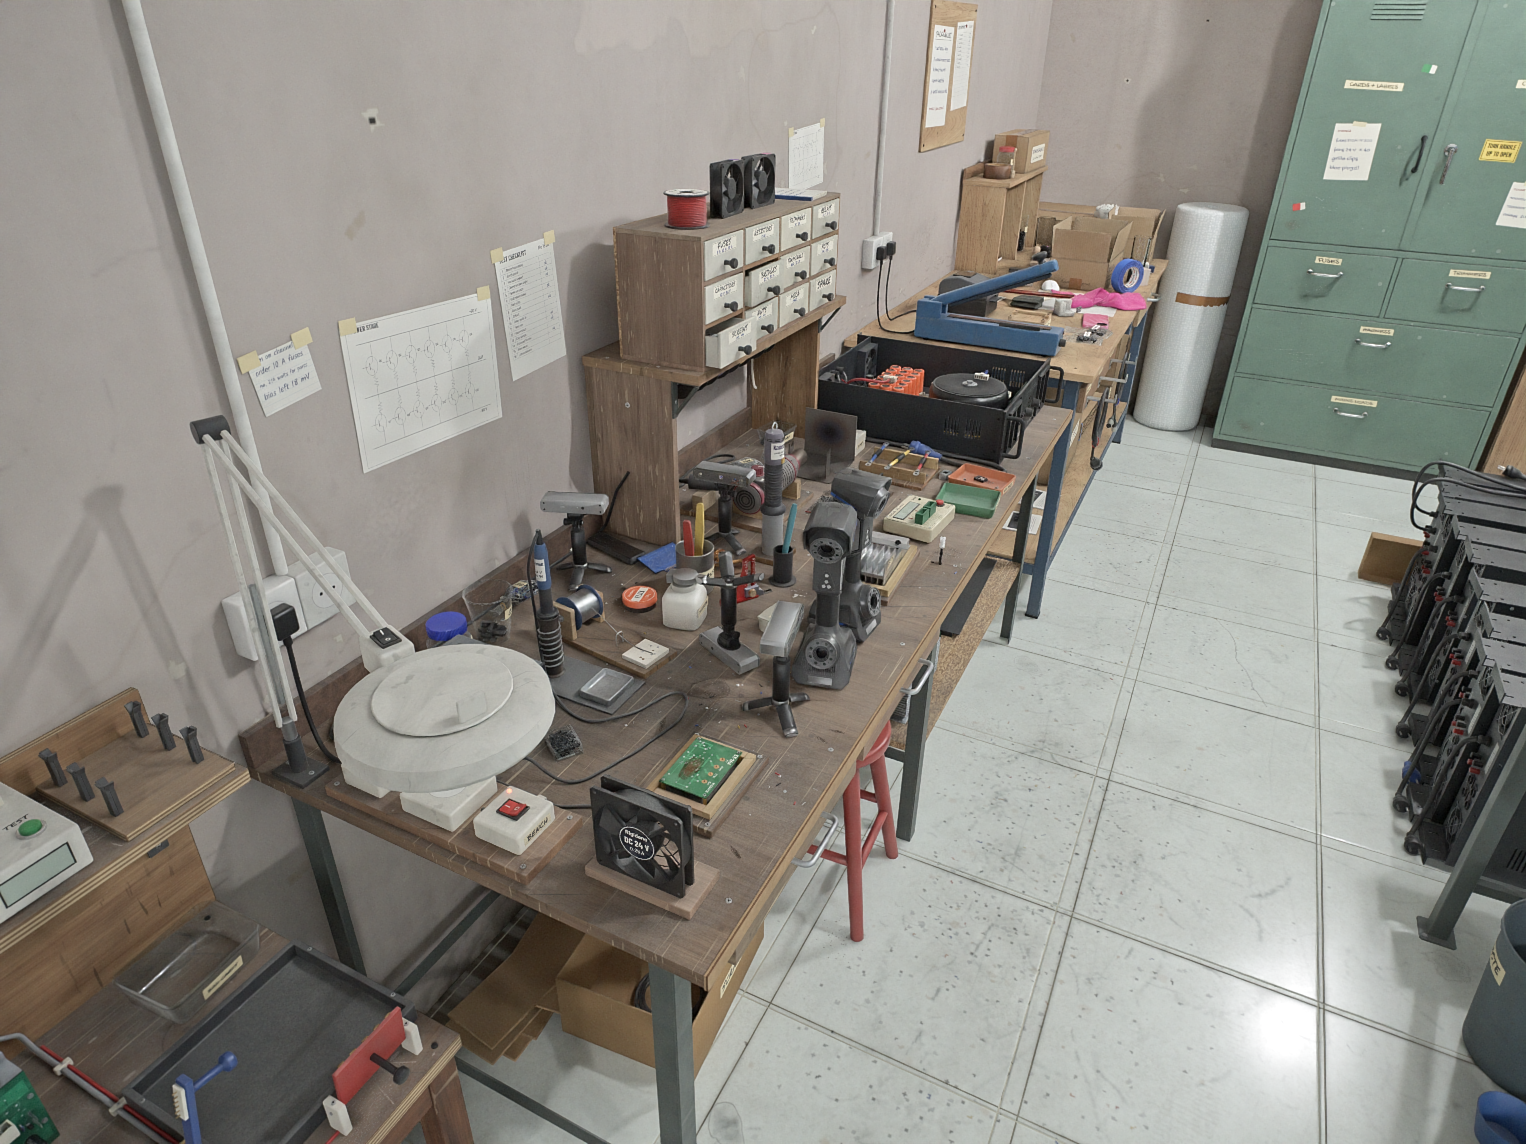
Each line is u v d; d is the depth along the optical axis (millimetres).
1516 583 2551
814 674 1529
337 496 1402
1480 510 2871
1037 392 2579
